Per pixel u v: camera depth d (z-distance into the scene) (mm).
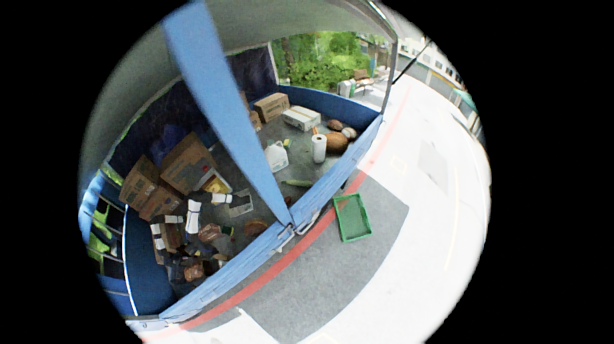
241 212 956
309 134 1286
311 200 618
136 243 591
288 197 902
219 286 518
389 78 536
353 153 703
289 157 1162
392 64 418
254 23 261
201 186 807
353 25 267
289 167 1102
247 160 208
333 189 850
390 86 583
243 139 177
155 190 838
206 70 81
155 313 282
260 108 1368
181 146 976
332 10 136
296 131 1349
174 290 652
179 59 53
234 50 861
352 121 1202
